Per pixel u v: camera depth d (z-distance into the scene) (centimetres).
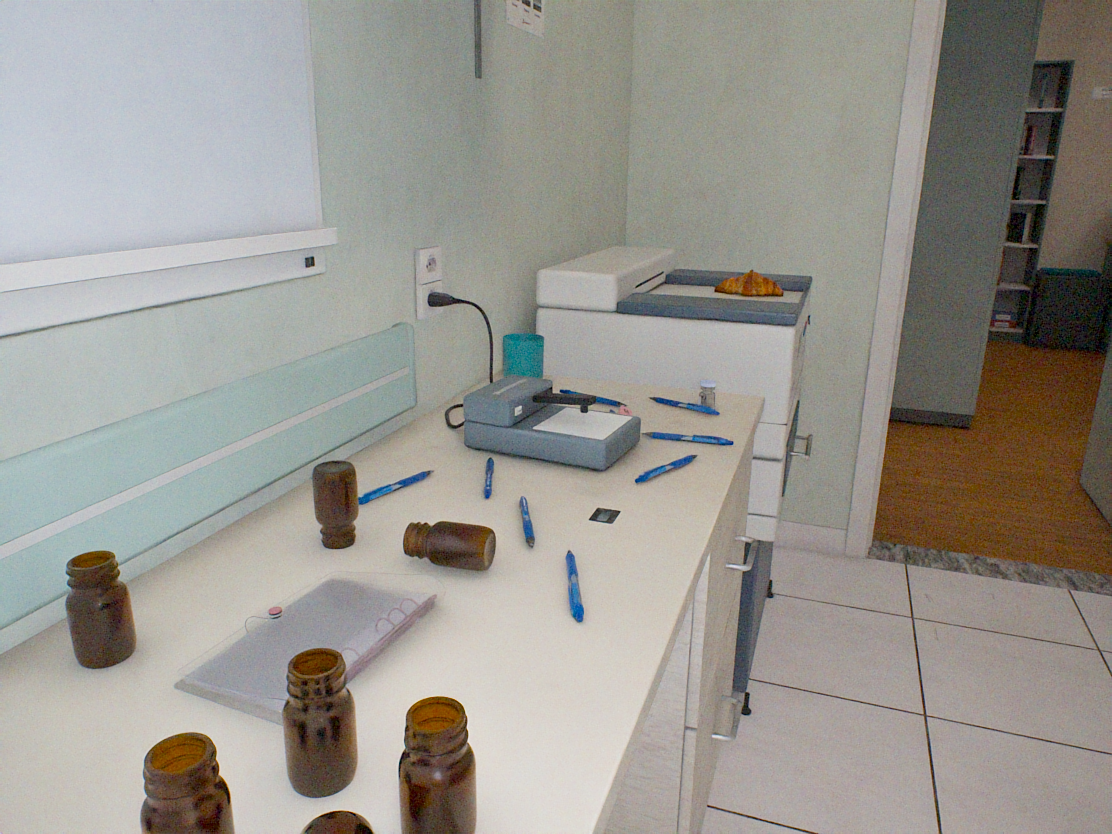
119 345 80.4
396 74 122.5
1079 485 324.9
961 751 175.1
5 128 60.4
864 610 230.6
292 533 94.4
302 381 103.3
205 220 80.2
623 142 245.2
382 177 121.9
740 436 130.6
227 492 92.4
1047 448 367.9
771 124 236.6
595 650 72.4
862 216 235.1
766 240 245.7
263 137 86.7
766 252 246.6
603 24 214.4
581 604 78.2
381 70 118.6
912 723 183.7
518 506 102.7
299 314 106.7
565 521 98.5
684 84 241.6
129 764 58.0
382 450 122.0
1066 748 176.4
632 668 69.9
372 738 60.9
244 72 83.1
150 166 73.2
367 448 122.8
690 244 253.5
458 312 151.3
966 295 377.6
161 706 64.2
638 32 241.9
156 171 73.9
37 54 62.1
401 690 66.5
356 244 117.4
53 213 64.8
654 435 128.5
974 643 215.2
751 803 160.0
